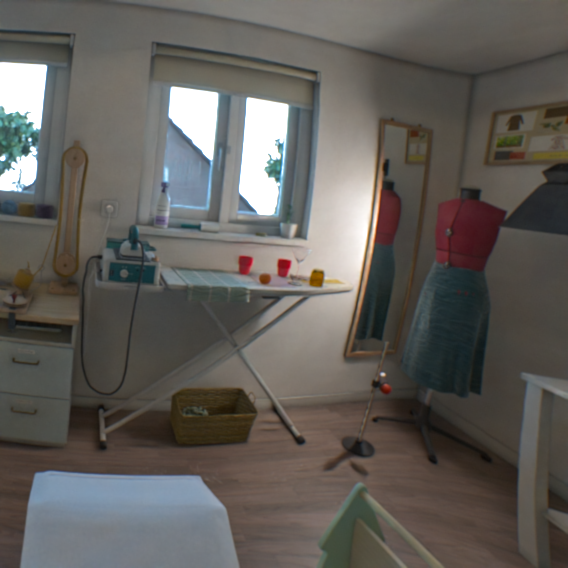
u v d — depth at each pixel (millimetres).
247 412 2222
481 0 1477
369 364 2489
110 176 2361
